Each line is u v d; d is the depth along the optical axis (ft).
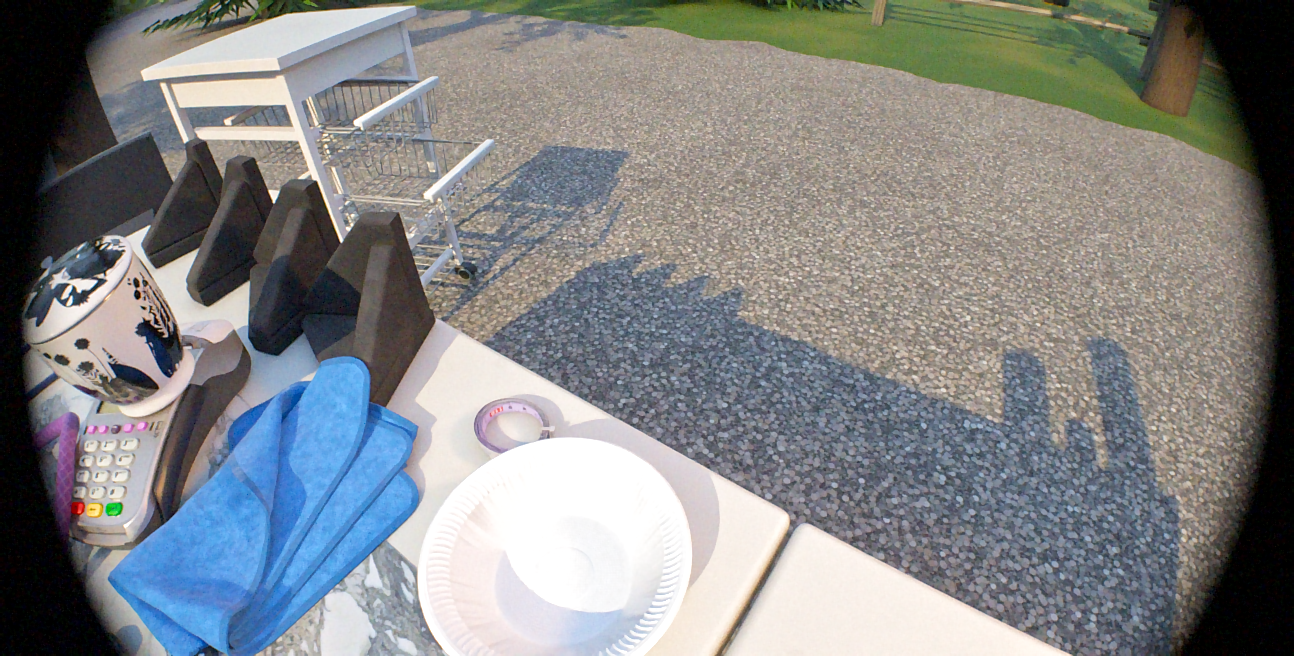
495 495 1.099
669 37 15.319
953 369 4.896
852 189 7.723
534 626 0.978
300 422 1.308
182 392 1.180
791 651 0.940
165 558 0.955
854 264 6.232
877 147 8.954
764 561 1.084
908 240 6.644
